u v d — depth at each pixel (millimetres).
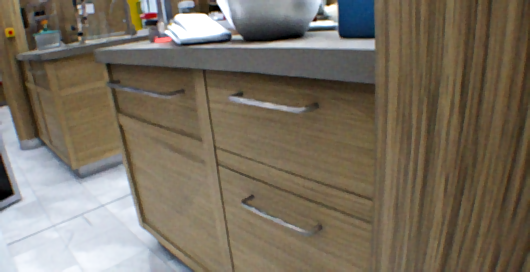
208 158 932
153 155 1235
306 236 739
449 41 257
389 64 331
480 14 232
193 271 1394
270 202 796
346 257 670
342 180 623
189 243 1239
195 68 853
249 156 802
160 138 1126
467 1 236
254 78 712
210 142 901
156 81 1054
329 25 892
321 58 551
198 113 903
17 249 1603
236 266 1008
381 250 404
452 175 285
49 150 3058
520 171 245
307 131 650
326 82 585
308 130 647
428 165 304
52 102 2256
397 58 314
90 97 2298
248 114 760
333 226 672
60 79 2147
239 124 794
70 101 2208
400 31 302
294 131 674
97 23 6551
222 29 873
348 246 658
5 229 1789
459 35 249
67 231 1747
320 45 571
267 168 770
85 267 1459
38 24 5745
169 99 1026
